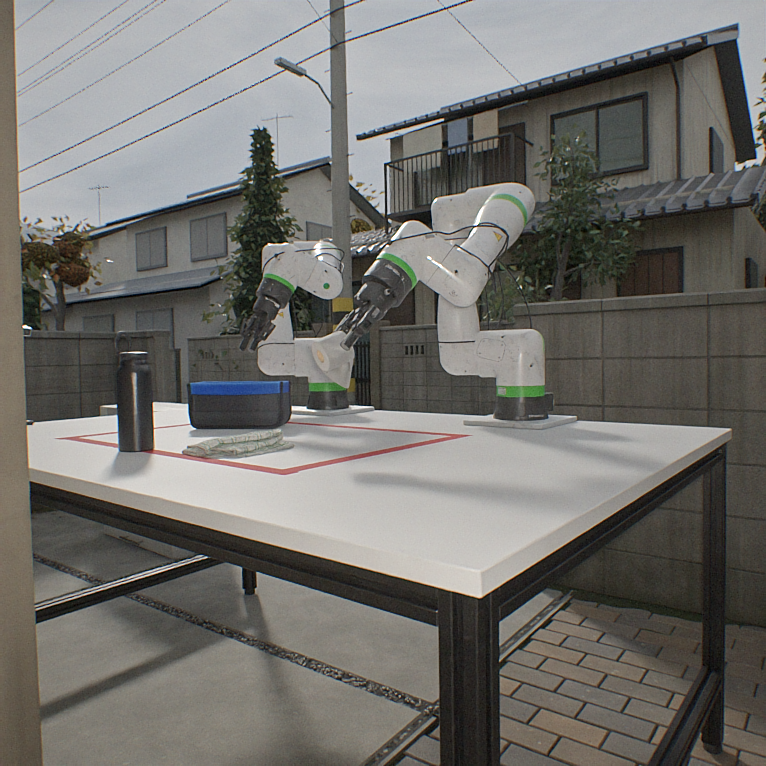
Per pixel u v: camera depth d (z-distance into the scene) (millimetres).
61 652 2191
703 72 11456
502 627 2340
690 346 2400
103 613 2529
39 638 2304
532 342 1719
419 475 1040
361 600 680
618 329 2560
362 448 1356
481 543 659
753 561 2298
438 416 2030
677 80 9936
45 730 1722
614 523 921
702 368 2378
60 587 2828
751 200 7788
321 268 1943
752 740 1621
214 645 2233
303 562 735
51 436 1669
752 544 2298
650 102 10358
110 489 990
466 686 600
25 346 4260
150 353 4540
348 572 691
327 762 1572
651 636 2239
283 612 2516
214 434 1654
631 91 10531
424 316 11414
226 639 2280
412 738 1667
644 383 2507
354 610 2524
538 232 9376
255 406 1755
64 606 2084
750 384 2283
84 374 4596
